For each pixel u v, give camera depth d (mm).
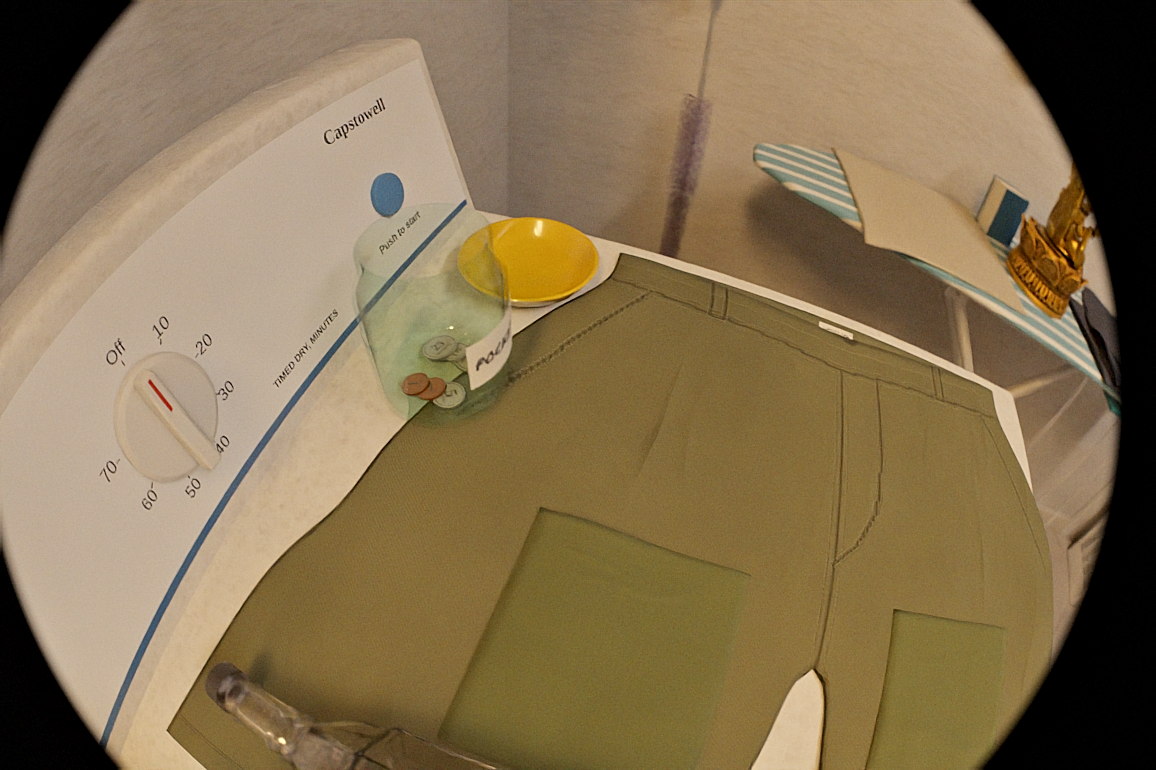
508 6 842
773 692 220
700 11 732
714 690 221
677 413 331
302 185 289
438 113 401
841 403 341
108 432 186
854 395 346
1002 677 195
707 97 866
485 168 1051
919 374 364
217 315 248
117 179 300
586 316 385
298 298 304
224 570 250
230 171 235
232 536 264
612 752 199
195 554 240
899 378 359
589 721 210
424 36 656
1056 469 1037
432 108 391
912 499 290
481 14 770
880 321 1061
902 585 252
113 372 187
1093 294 616
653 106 925
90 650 158
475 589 254
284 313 295
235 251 252
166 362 209
